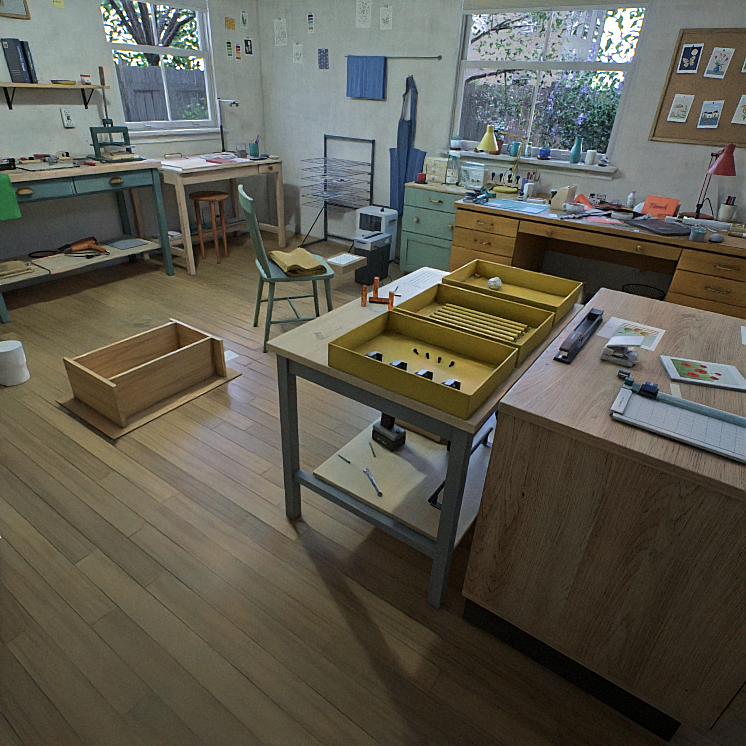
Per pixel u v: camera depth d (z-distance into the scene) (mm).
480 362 1419
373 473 1711
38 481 1950
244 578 1607
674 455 959
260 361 2855
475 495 1638
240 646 1414
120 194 3998
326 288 2903
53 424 2269
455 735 1241
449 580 1632
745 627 992
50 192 3123
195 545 1713
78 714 1248
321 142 4709
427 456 1802
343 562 1676
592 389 1163
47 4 3279
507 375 1349
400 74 4023
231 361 2841
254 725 1242
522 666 1396
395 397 1266
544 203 3376
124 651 1388
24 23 3212
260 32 4625
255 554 1690
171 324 2720
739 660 1027
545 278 1884
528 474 1149
